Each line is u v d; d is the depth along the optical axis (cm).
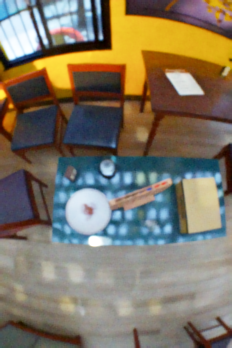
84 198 95.1
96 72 97.9
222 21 54.1
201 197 81.7
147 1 56.2
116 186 97.7
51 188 146.6
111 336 105.3
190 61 94.3
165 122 164.6
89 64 92.1
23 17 425.8
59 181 99.2
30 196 100.4
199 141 158.1
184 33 81.9
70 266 127.0
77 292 120.0
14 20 442.5
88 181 98.8
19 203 96.5
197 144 157.1
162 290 119.2
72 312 113.6
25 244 131.9
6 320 103.9
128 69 129.8
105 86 109.1
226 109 80.2
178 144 157.0
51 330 105.5
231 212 136.3
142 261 127.6
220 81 88.5
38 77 99.4
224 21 53.0
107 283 122.6
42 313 111.7
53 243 132.6
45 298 117.1
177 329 104.6
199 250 128.1
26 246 131.4
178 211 92.0
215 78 89.2
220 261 123.4
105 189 97.3
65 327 107.8
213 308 108.6
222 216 90.8
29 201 97.3
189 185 83.7
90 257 129.3
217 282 117.3
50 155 156.1
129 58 116.7
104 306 116.0
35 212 100.3
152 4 58.5
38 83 104.4
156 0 53.9
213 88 85.5
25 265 126.1
